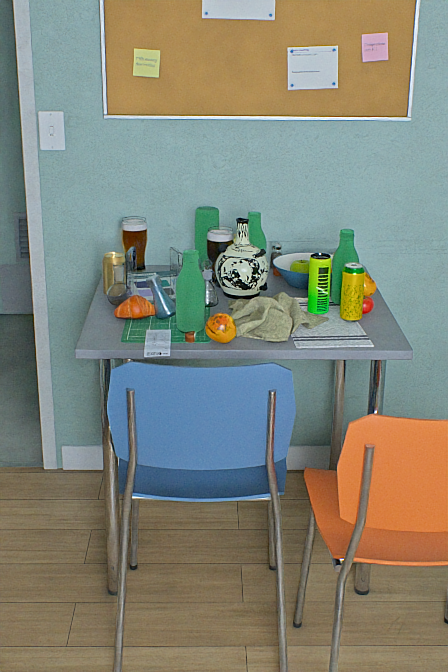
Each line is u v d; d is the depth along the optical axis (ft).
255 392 6.411
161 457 6.660
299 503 9.812
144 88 9.008
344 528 6.622
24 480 10.219
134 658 7.511
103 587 8.401
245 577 8.564
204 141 9.234
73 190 9.386
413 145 9.279
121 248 9.605
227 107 9.083
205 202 9.450
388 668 7.427
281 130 9.208
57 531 9.263
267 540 9.145
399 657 7.551
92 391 10.165
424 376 10.162
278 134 9.221
